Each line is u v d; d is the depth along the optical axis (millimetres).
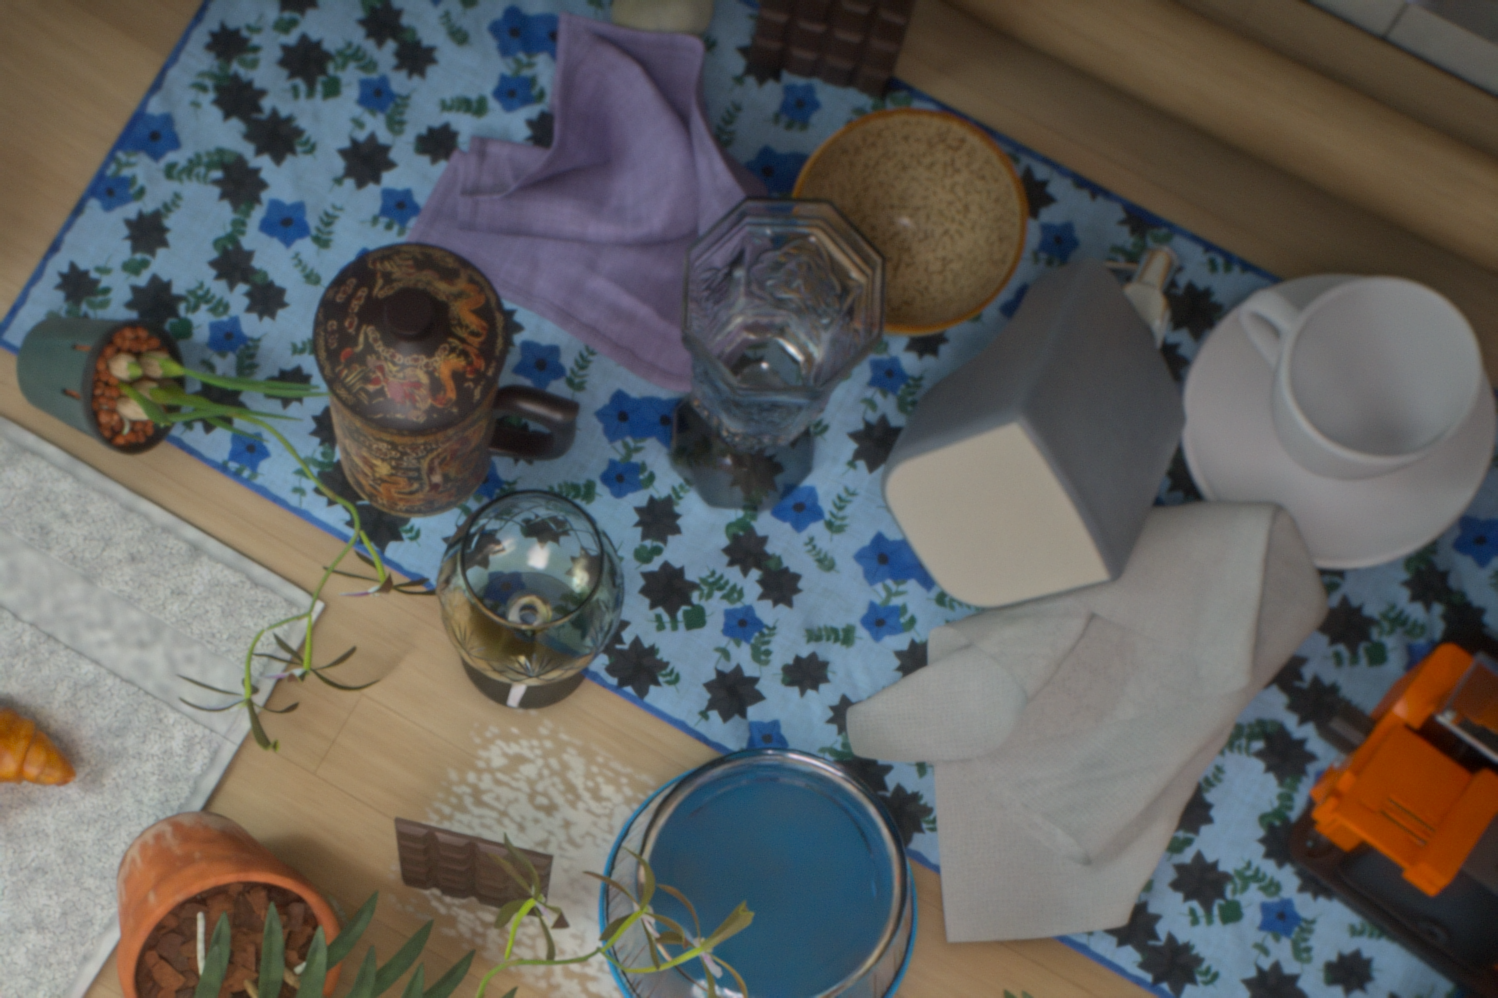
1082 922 1188
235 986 1125
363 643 1221
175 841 1129
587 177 1249
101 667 1215
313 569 1227
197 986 1058
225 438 1237
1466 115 1262
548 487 1232
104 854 1200
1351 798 1087
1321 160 1224
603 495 1232
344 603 1224
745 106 1263
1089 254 1251
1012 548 1160
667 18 1229
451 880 1159
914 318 1231
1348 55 1267
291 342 1244
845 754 1211
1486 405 1218
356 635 1222
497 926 1066
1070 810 1186
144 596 1220
